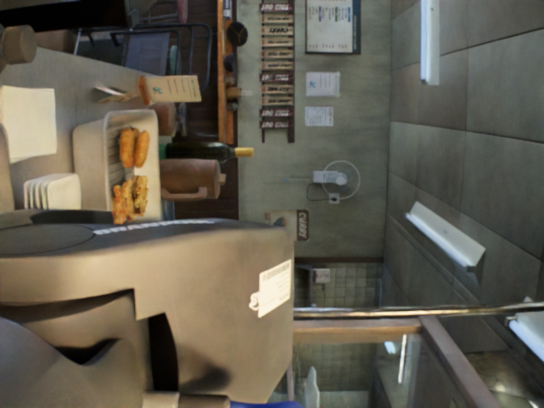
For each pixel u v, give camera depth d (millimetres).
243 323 161
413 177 3547
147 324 144
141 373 136
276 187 4412
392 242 4201
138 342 134
